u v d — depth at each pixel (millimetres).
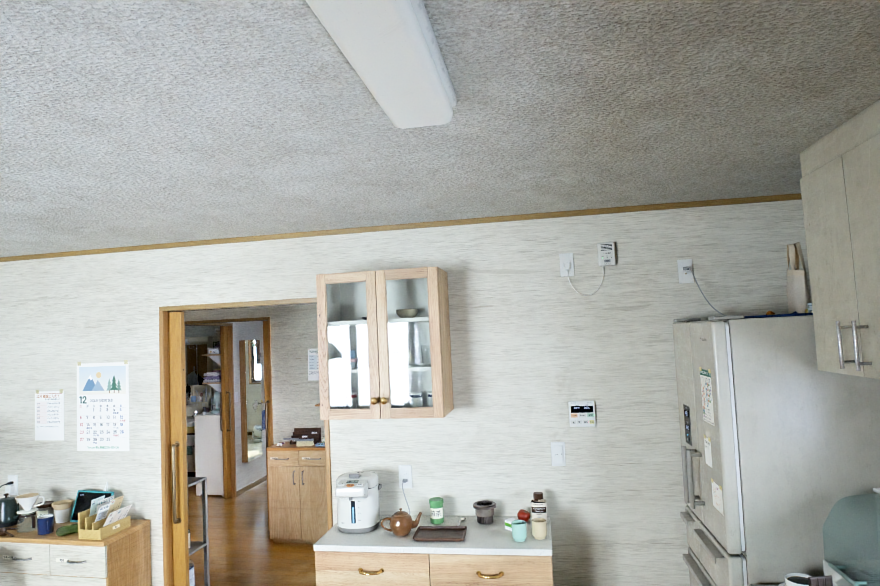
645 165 2162
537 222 2981
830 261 1873
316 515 4928
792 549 2021
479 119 1620
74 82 1266
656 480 2791
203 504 3781
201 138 1663
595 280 2909
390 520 2698
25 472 3416
